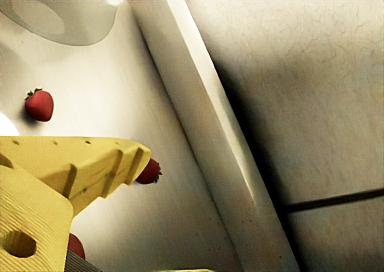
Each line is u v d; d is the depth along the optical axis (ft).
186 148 1.255
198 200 1.234
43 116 0.972
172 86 1.223
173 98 1.241
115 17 1.231
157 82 1.256
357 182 0.925
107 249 1.052
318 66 0.907
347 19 0.805
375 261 0.951
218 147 1.143
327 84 0.905
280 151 1.100
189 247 1.180
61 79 1.094
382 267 0.938
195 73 1.112
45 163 0.237
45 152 0.250
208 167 1.216
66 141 0.281
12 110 1.002
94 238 1.041
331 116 0.926
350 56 0.831
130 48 1.233
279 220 1.129
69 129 1.074
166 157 1.211
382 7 0.731
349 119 0.888
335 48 0.854
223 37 1.126
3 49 1.022
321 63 0.898
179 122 1.264
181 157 1.238
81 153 0.275
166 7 1.114
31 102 0.969
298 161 1.059
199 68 1.105
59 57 1.105
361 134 0.875
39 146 0.253
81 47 1.147
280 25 0.953
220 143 1.129
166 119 1.242
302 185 1.075
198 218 1.219
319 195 1.037
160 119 1.231
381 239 0.917
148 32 1.229
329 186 1.000
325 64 0.890
